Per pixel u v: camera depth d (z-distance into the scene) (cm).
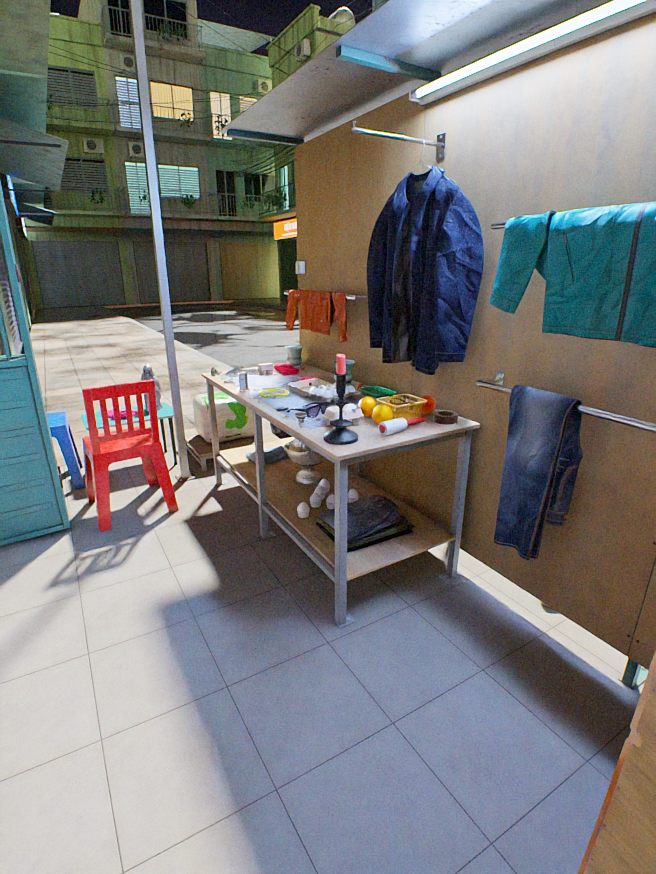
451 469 209.4
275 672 162.5
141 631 181.2
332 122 242.0
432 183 171.2
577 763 129.7
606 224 120.5
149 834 113.3
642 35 115.5
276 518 224.4
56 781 125.3
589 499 153.9
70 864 106.4
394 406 183.7
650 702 64.2
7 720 142.9
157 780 126.3
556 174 143.2
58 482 241.7
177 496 292.0
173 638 177.8
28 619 186.7
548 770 128.1
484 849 109.9
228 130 252.0
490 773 127.8
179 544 240.2
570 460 147.3
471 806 119.6
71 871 105.1
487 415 185.8
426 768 129.6
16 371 218.5
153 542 242.0
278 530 253.1
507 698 151.2
